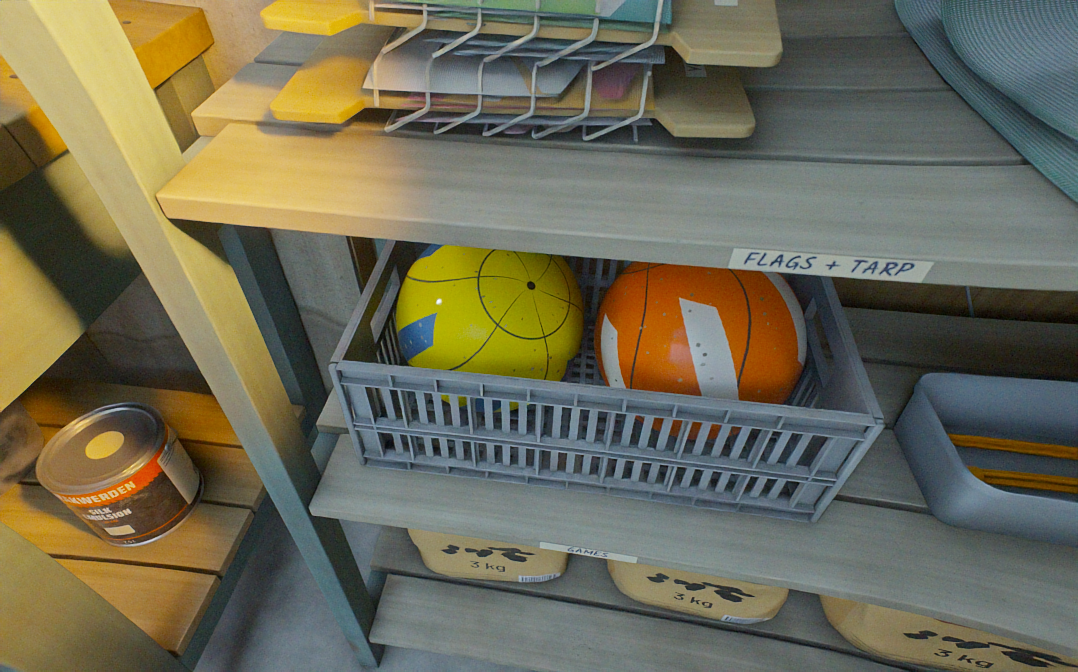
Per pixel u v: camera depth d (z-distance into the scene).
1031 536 0.630
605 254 0.361
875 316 0.859
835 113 0.450
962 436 0.697
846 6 0.598
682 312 0.573
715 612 0.917
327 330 1.084
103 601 0.693
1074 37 0.473
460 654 0.923
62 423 1.099
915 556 0.620
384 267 0.685
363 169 0.407
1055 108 0.398
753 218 0.361
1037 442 0.713
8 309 0.573
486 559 0.936
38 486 1.013
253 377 0.525
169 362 1.228
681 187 0.386
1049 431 0.711
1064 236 0.340
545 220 0.364
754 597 0.861
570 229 0.357
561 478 0.656
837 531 0.637
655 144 0.425
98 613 0.689
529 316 0.598
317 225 0.382
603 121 0.419
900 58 0.510
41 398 1.141
